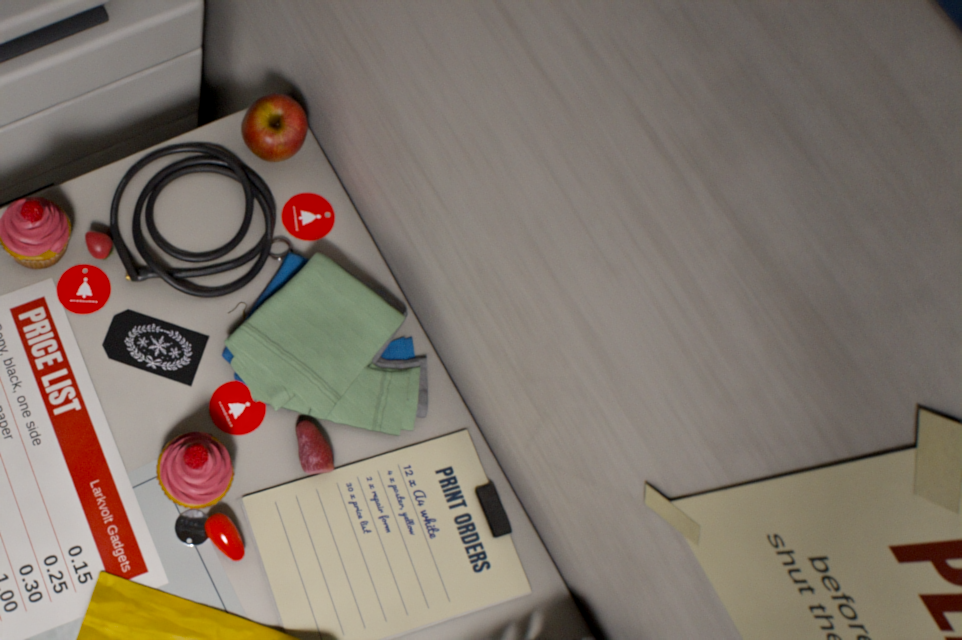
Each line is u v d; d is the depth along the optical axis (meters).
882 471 0.388
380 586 0.736
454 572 0.738
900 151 0.325
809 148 0.361
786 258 0.394
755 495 0.473
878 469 0.390
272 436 0.776
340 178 0.842
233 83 1.024
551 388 0.635
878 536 0.405
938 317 0.337
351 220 0.828
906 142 0.321
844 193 0.354
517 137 0.549
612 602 0.680
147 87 0.995
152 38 0.917
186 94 1.042
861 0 0.316
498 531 0.741
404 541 0.745
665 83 0.419
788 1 0.342
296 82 0.846
